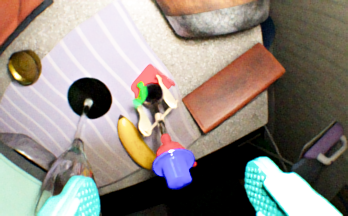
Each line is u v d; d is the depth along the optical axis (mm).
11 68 151
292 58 1006
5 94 218
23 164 222
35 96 240
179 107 319
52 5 184
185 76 292
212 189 2249
